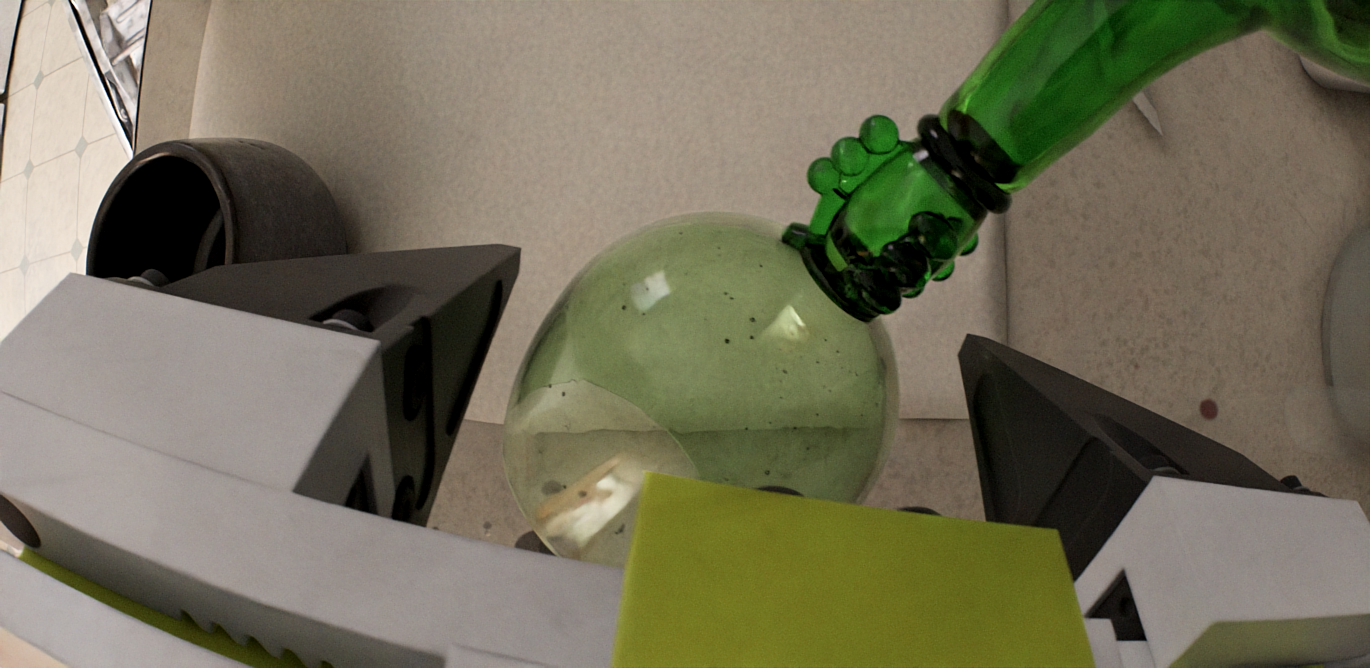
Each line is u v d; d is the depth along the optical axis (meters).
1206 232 0.227
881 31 0.235
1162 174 0.228
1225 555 0.064
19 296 1.289
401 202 0.249
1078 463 0.092
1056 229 0.232
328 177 0.252
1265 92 0.223
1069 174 0.231
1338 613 0.058
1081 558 0.084
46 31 1.290
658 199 0.242
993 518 0.111
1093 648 0.053
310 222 0.213
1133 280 0.229
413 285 0.096
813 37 0.237
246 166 0.196
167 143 0.186
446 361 0.096
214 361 0.062
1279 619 0.058
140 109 0.262
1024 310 0.233
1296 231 0.223
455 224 0.247
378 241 0.250
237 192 0.187
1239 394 0.226
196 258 0.246
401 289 0.094
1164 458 0.083
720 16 0.240
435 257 0.114
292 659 0.050
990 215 0.233
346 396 0.063
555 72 0.245
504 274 0.123
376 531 0.051
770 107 0.239
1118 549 0.077
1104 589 0.077
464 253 0.120
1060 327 0.232
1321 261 0.221
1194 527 0.067
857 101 0.236
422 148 0.249
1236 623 0.057
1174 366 0.228
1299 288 0.223
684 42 0.241
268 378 0.062
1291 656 0.062
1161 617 0.065
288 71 0.253
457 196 0.248
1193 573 0.062
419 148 0.249
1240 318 0.225
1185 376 0.228
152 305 0.066
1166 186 0.228
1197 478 0.079
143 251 0.220
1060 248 0.232
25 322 0.059
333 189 0.252
